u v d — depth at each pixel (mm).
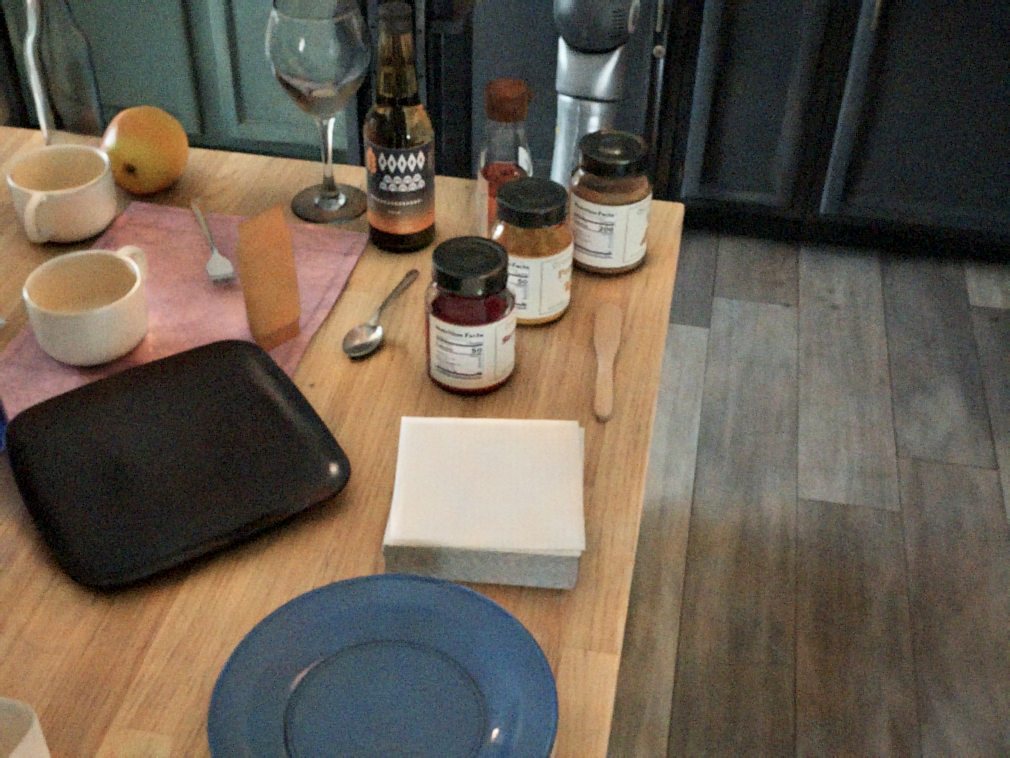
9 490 895
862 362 2547
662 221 1197
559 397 990
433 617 768
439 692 735
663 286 1112
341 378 1002
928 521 2199
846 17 2486
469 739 710
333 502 893
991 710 1891
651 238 1173
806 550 2138
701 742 1835
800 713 1879
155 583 831
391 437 949
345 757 699
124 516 862
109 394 953
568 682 777
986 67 2485
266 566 845
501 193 1016
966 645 1987
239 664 731
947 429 2392
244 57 2803
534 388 998
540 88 2685
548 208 999
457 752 704
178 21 2767
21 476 881
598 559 857
